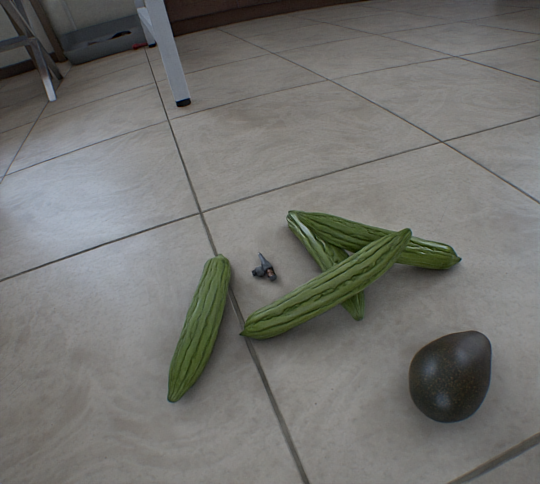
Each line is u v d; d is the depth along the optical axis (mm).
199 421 298
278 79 966
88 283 452
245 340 357
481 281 364
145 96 1049
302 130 691
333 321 358
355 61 1020
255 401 306
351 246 373
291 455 267
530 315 322
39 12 1837
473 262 385
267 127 723
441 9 1618
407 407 281
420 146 590
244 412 300
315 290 329
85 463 277
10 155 888
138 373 342
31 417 315
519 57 912
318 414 289
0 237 575
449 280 372
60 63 2041
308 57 1116
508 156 535
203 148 693
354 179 539
